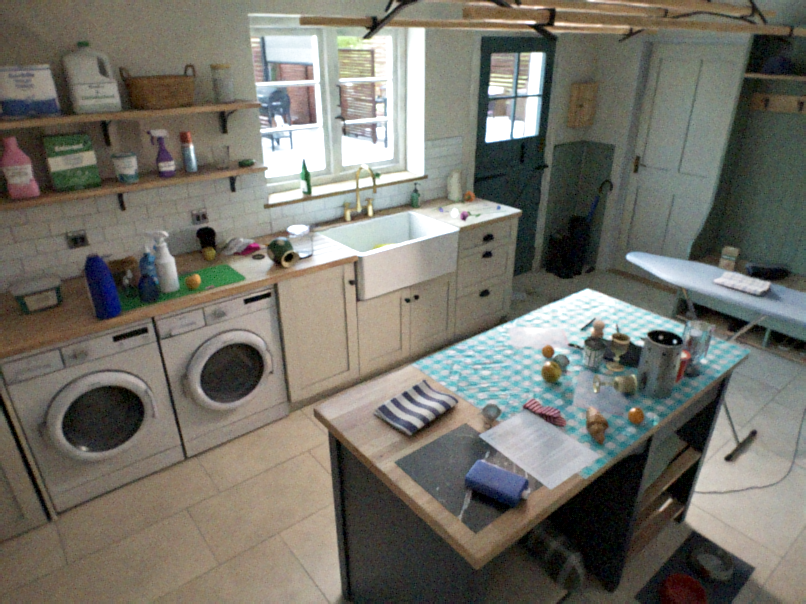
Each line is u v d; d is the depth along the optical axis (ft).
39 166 8.099
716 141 13.906
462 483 4.809
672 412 5.734
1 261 8.191
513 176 14.911
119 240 9.155
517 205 15.458
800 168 12.300
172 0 8.432
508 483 4.654
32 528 7.957
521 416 5.666
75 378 7.700
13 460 7.461
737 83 13.157
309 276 9.524
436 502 4.614
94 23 7.907
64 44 7.770
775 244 13.148
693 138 14.369
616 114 15.428
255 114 9.898
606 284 16.217
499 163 14.471
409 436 5.382
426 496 4.674
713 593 7.105
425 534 4.936
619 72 15.010
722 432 10.090
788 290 8.825
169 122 9.032
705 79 13.730
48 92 7.375
